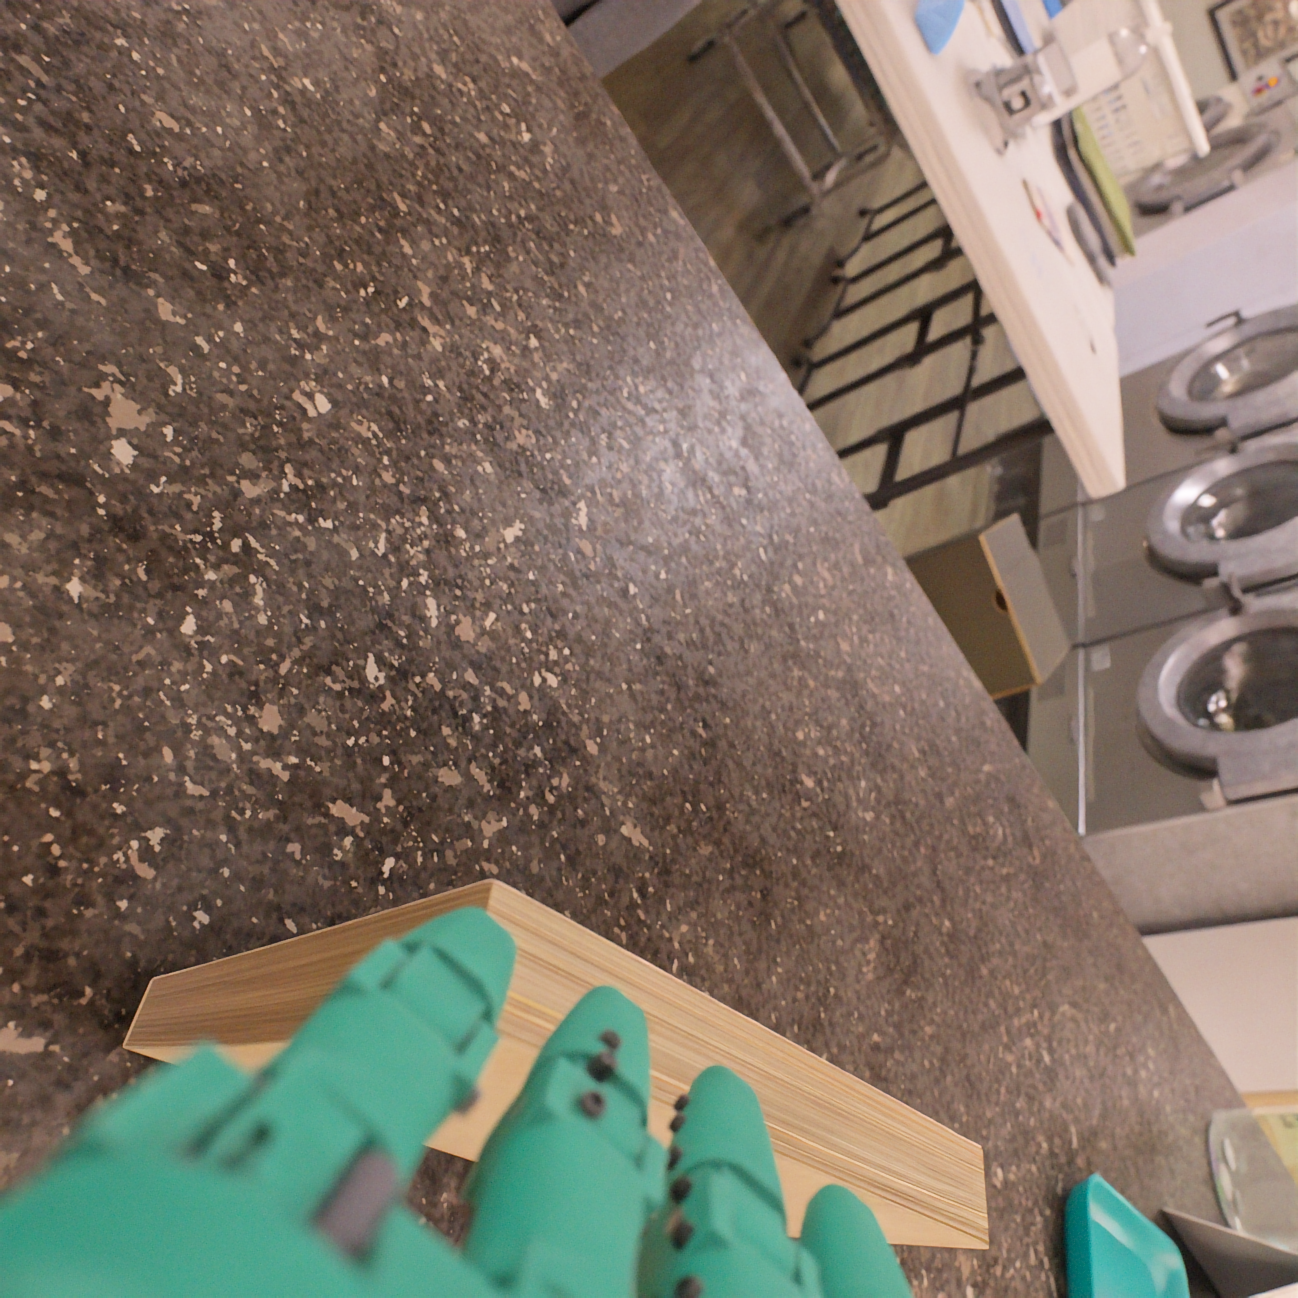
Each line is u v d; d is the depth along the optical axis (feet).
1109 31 7.695
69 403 0.799
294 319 1.002
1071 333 5.674
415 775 0.959
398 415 1.076
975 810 2.006
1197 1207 2.371
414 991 0.303
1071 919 2.259
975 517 12.732
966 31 5.802
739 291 9.164
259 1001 0.620
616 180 1.594
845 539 1.888
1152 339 16.105
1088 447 5.417
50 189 0.838
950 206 4.837
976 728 2.137
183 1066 0.182
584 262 1.452
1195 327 15.820
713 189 9.355
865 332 11.493
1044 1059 1.922
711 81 10.055
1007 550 6.337
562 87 1.545
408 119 1.232
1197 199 16.135
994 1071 1.741
